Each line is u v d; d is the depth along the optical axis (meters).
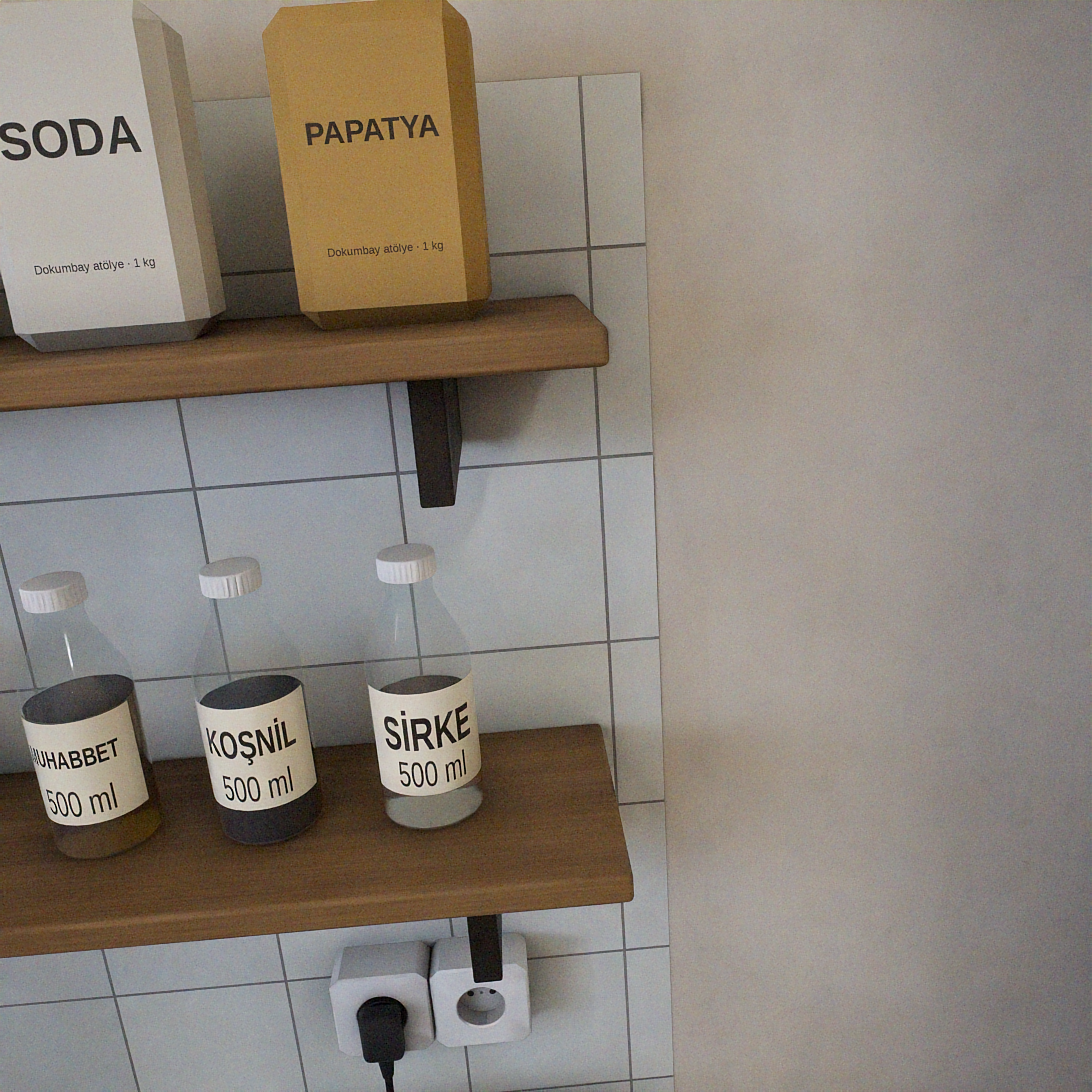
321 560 0.765
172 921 0.625
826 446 0.760
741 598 0.796
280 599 0.774
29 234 0.550
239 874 0.660
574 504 0.762
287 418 0.730
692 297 0.720
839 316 0.729
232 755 0.663
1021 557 0.798
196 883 0.654
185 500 0.745
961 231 0.715
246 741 0.659
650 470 0.757
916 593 0.803
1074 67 0.684
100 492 0.740
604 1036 0.926
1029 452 0.770
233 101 0.662
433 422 0.565
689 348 0.731
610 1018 0.920
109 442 0.728
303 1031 0.906
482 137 0.677
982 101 0.688
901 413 0.755
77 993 0.880
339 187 0.554
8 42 0.521
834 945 0.909
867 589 0.799
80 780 0.662
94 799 0.668
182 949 0.871
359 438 0.737
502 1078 0.935
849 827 0.870
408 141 0.547
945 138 0.694
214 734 0.662
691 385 0.740
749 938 0.902
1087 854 0.892
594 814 0.698
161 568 0.761
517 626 0.791
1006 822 0.877
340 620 0.782
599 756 0.770
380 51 0.533
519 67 0.666
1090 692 0.840
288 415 0.729
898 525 0.783
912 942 0.913
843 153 0.694
